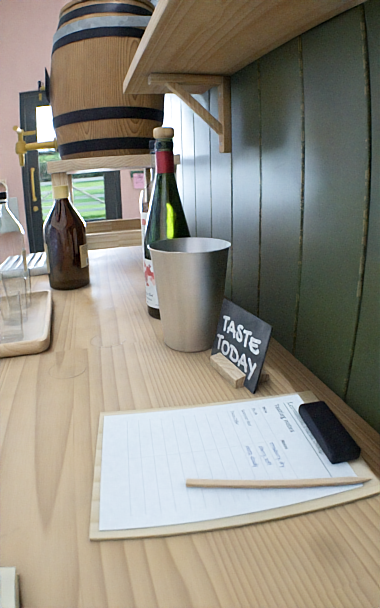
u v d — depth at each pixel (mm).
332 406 391
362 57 284
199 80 571
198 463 313
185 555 229
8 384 446
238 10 305
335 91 337
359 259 355
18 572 205
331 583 196
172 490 283
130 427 363
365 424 356
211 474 300
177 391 434
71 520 256
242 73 540
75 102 818
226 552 230
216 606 189
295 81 404
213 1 285
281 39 385
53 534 241
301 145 424
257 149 540
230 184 667
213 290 497
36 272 961
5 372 475
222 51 445
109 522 251
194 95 797
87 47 760
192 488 285
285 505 263
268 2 281
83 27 745
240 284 682
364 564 206
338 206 376
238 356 453
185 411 388
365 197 332
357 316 373
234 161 633
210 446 334
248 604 189
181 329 513
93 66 776
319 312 441
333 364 421
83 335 590
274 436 343
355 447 300
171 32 370
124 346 550
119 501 271
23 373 474
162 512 261
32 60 3016
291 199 469
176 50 438
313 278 445
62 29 768
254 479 292
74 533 244
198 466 310
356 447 300
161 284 501
